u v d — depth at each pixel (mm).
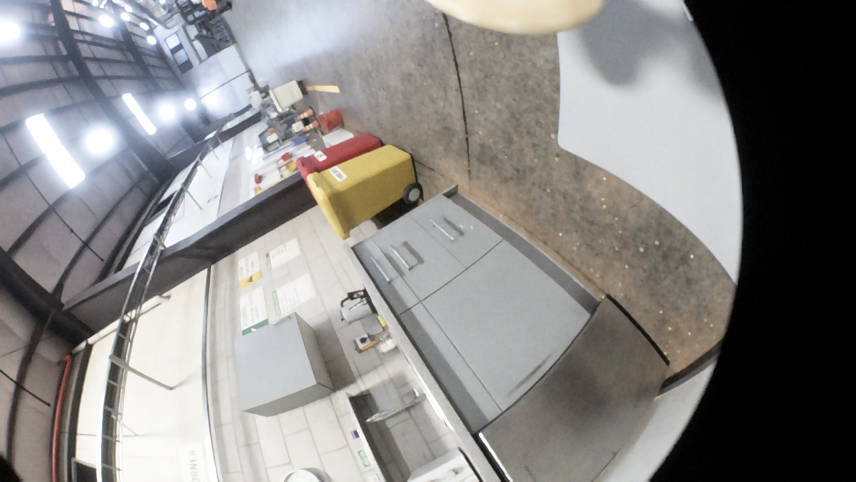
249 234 3065
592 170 529
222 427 1272
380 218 2444
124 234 6341
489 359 706
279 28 3374
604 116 92
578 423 307
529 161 839
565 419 354
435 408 953
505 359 673
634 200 370
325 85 3032
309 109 4943
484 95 899
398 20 1082
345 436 1072
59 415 1051
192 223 4376
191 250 2867
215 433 1236
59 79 4180
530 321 723
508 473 328
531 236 1016
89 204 5122
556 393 445
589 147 118
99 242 5040
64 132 4527
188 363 1842
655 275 294
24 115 2570
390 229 1456
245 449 1108
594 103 96
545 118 649
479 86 895
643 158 68
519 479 287
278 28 3428
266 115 6762
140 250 4708
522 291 832
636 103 58
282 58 4556
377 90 1851
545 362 574
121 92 9249
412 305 1034
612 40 52
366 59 1693
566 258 801
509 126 857
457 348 801
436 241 1250
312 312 1893
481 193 1308
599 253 589
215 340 1981
